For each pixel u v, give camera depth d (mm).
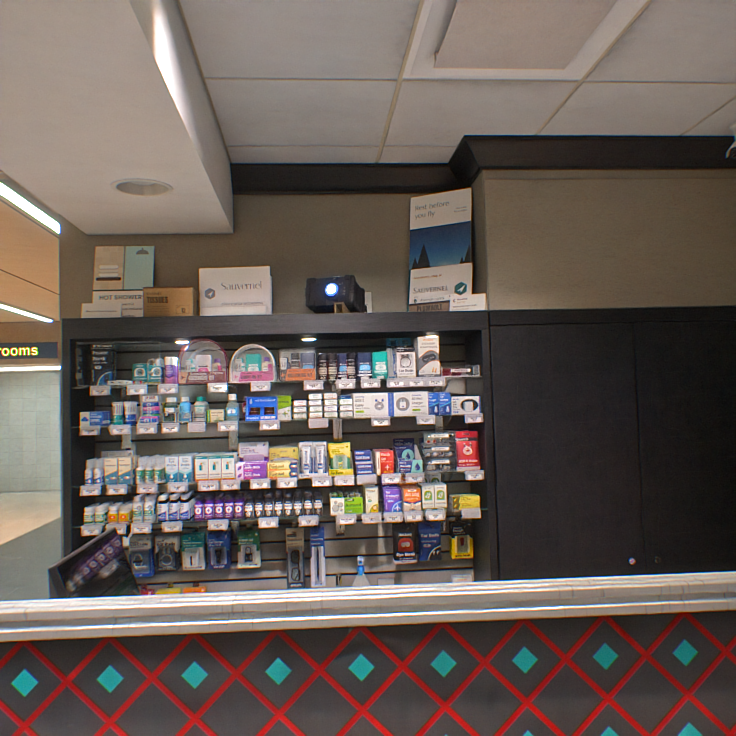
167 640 494
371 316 2857
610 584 493
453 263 3084
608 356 2931
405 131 2776
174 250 3137
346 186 3186
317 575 3002
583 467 2896
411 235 3202
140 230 3058
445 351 3189
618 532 2893
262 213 3178
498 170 2935
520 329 2905
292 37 2034
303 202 3197
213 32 1993
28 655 490
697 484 2933
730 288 2986
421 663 500
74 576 1827
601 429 2911
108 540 2172
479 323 2892
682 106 2613
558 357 2913
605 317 2939
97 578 1972
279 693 495
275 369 2896
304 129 2725
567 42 2102
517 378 2893
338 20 1950
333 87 2367
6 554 9134
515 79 2359
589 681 504
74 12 1358
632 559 2891
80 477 2835
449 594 484
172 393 3077
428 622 483
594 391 2917
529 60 2209
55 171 2265
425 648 501
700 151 2957
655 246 2968
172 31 1770
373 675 498
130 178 2356
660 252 2968
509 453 2873
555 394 2903
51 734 488
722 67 2305
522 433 2882
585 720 502
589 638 506
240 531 3029
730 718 507
